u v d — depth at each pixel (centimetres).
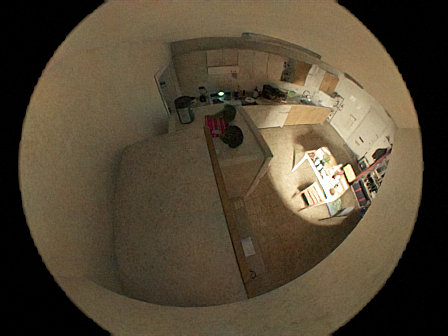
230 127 66.4
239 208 129.5
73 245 6.2
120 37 13.3
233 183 95.8
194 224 21.4
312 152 191.0
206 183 26.0
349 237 8.7
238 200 134.5
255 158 70.0
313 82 244.1
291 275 134.5
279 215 203.3
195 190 25.2
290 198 219.7
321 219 177.6
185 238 19.9
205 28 46.1
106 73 19.2
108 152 25.6
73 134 11.8
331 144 302.8
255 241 108.9
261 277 141.9
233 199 135.3
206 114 94.7
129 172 27.8
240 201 133.6
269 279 137.5
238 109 99.5
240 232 115.2
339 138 323.1
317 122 338.6
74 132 12.1
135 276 13.8
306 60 180.8
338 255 7.1
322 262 8.2
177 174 27.3
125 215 21.5
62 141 8.6
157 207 23.0
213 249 18.8
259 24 28.2
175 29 34.0
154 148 32.0
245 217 123.8
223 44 153.2
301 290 5.4
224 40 145.2
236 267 16.7
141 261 16.2
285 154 279.2
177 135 34.3
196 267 16.8
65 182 9.2
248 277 15.6
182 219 21.9
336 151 286.6
